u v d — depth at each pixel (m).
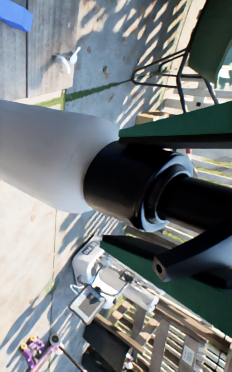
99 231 3.158
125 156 0.090
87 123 0.103
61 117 0.110
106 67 2.133
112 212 0.093
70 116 0.109
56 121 0.108
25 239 2.282
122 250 0.085
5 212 2.002
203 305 0.066
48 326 3.137
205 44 2.027
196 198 0.079
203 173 2.933
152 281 0.076
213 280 0.066
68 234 2.721
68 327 3.523
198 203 0.078
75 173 0.099
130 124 2.735
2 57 0.534
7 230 2.089
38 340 2.907
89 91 2.134
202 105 2.812
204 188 0.080
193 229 0.081
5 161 0.119
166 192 0.087
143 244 0.087
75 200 0.104
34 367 3.098
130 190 0.085
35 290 2.678
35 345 2.922
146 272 0.077
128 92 2.499
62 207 0.108
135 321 4.155
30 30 0.555
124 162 0.089
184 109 2.212
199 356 3.838
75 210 0.110
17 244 2.234
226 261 0.068
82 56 1.944
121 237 0.093
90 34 1.917
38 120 0.114
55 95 1.907
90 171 0.095
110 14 1.976
